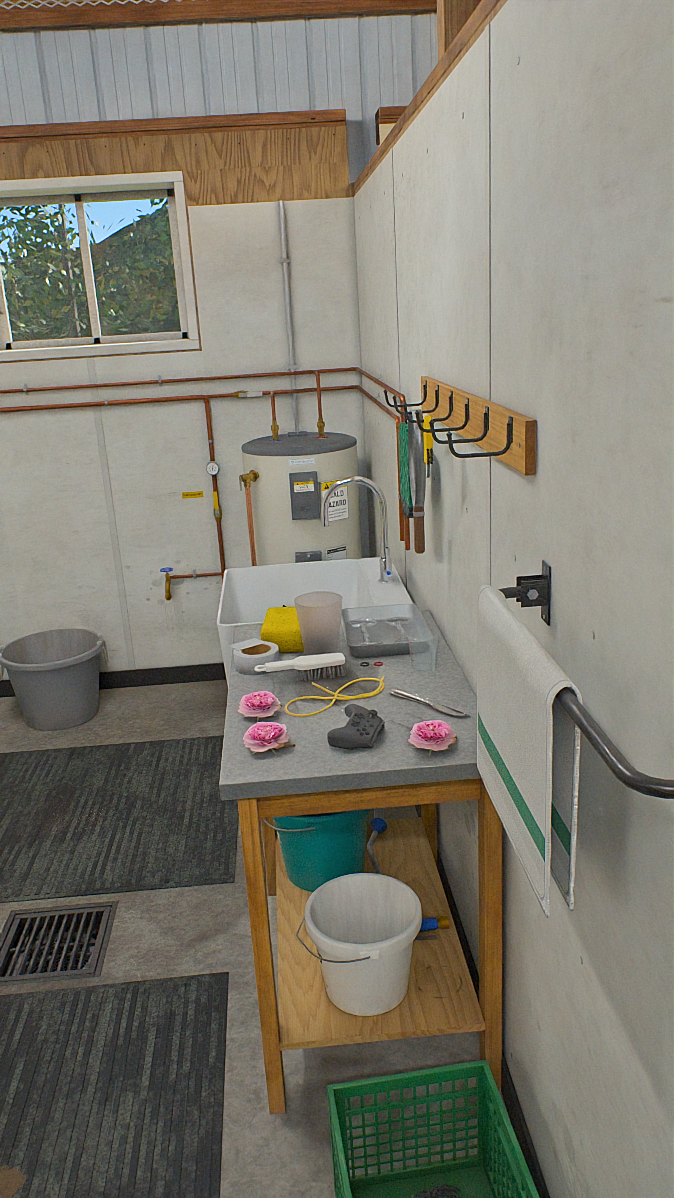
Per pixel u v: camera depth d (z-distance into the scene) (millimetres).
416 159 2297
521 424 1440
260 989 1930
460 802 2371
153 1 3656
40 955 2746
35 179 3736
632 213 1000
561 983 1528
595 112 1084
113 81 3807
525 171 1382
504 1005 2009
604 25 1037
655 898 1084
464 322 1886
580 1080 1460
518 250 1452
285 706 2048
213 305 3938
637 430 1031
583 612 1268
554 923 1544
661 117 911
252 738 1835
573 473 1266
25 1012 2375
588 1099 1423
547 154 1273
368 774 1753
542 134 1288
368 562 3169
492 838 1853
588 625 1251
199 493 4188
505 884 1904
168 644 4408
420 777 1763
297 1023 2033
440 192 2030
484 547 1860
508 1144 1653
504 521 1677
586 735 957
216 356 4005
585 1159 1465
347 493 3757
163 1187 1875
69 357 3967
